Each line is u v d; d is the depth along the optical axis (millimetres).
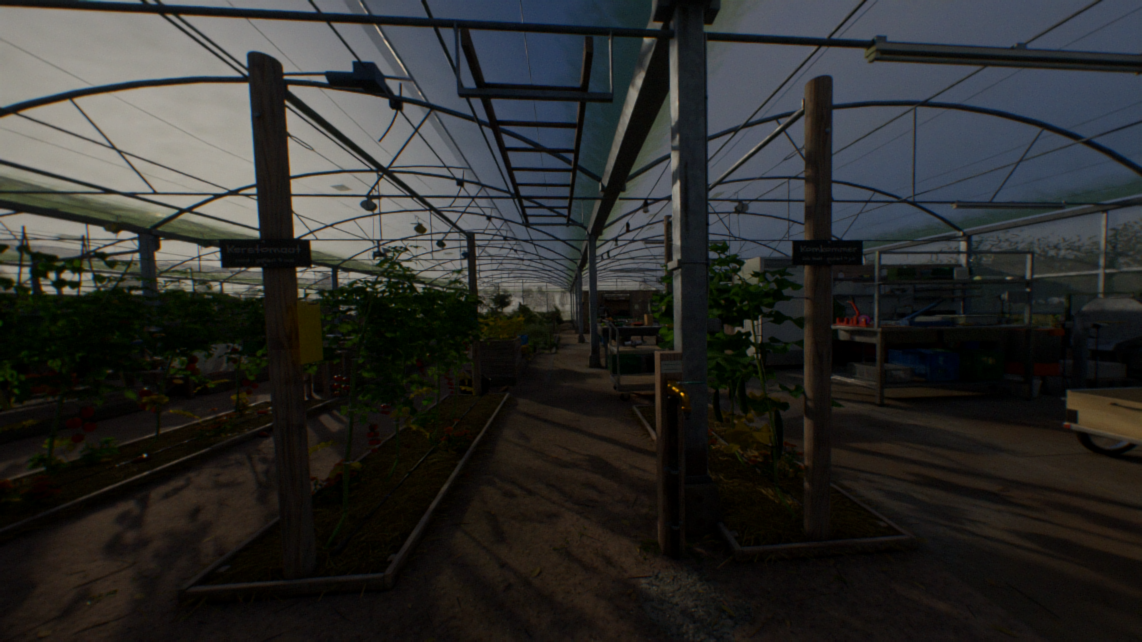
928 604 1032
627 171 2889
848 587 1100
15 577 1195
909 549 1258
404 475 1799
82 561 1269
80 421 1766
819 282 1211
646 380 3569
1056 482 1726
